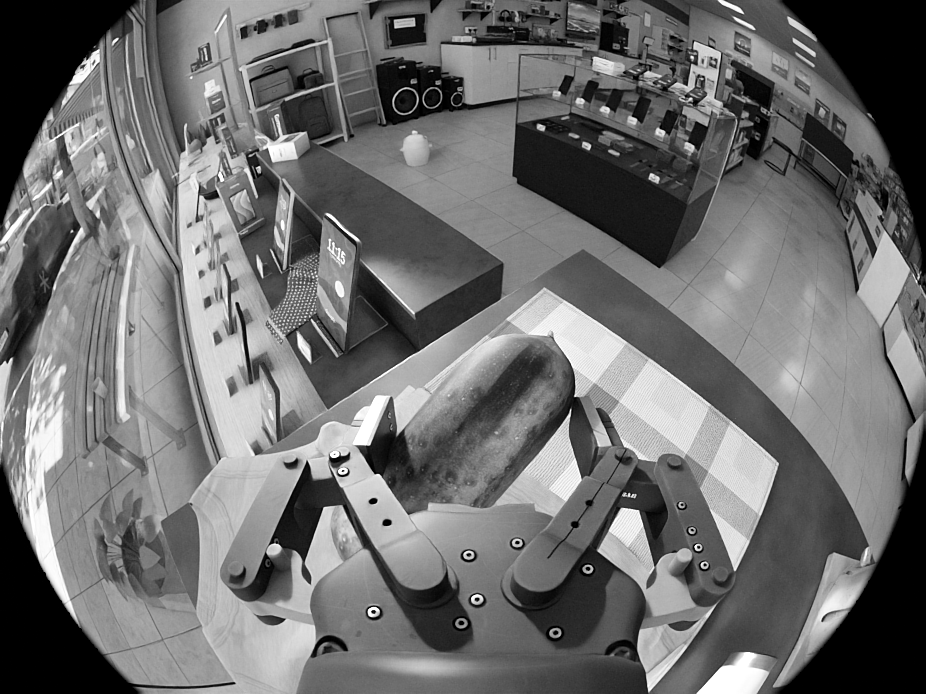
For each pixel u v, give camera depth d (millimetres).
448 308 570
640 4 3911
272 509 91
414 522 91
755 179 2954
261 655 178
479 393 141
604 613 61
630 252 1884
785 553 199
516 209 2140
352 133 3080
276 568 78
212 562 227
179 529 242
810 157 4555
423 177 2442
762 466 263
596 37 4211
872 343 1415
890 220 914
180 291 1187
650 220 1654
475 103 3485
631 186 1631
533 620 62
